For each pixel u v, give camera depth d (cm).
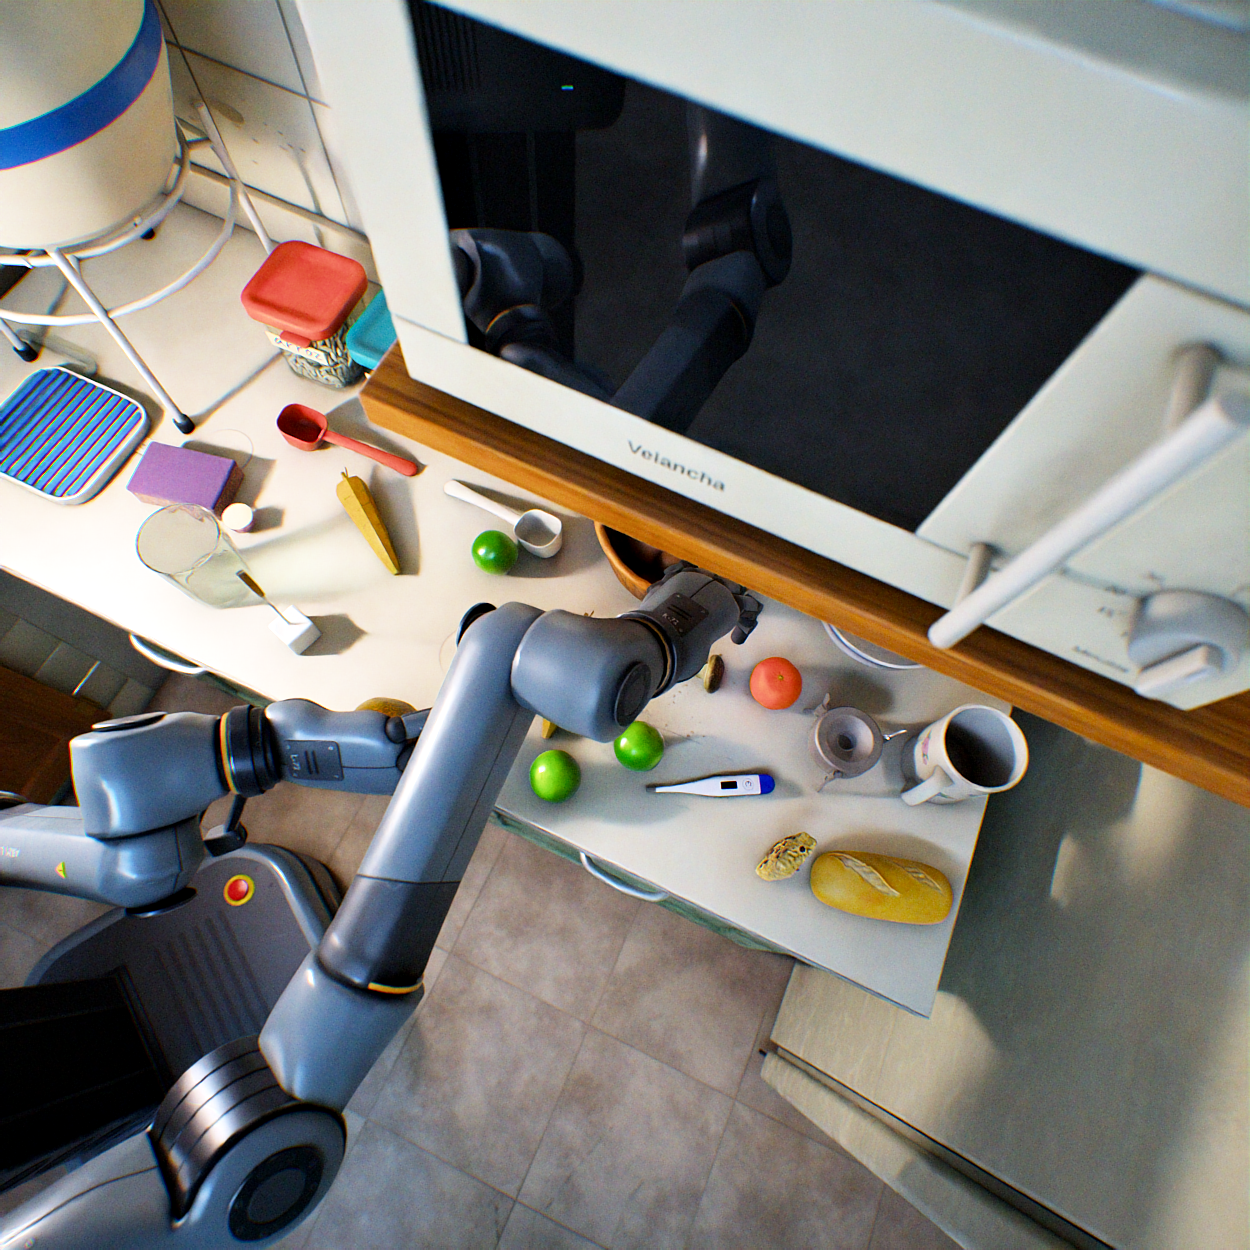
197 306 90.3
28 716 128.4
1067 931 69.5
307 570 79.1
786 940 69.1
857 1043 102.0
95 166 60.3
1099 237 20.6
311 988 45.8
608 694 45.7
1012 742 68.7
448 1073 139.8
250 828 152.9
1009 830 87.5
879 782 74.9
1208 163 18.1
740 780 73.0
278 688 74.4
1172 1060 52.4
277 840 152.4
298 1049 44.6
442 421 43.1
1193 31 17.8
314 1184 44.2
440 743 48.1
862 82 19.8
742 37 20.1
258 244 94.3
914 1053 86.4
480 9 22.5
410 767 49.0
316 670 75.3
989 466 29.4
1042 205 20.5
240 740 51.6
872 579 41.2
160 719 51.6
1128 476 21.9
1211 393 21.3
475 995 144.7
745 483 37.2
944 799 71.6
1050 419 26.3
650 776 73.6
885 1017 97.3
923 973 68.8
